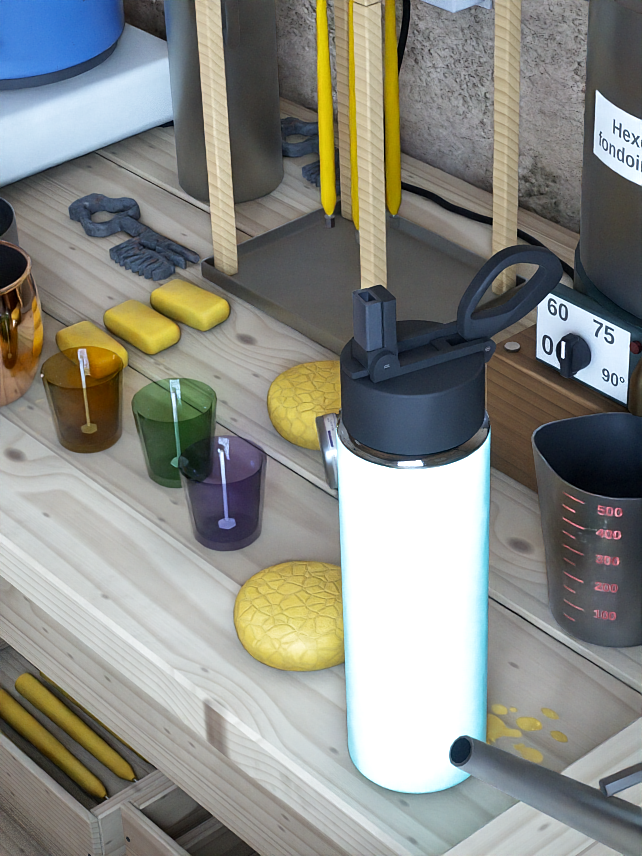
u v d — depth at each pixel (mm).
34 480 1352
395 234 1609
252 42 1597
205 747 1279
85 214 1638
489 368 1304
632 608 1170
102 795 1898
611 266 1205
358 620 1041
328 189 1498
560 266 989
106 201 1657
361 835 1087
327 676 1178
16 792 1863
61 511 1322
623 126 1148
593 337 1226
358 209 1479
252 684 1174
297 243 1602
